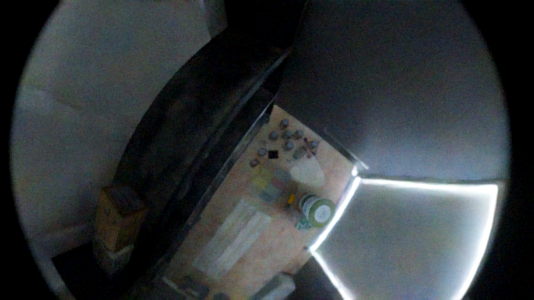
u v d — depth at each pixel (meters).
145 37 0.239
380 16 0.224
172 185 0.398
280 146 1.521
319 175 1.502
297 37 0.588
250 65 0.450
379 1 0.174
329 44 0.513
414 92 0.358
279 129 1.539
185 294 1.187
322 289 0.858
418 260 0.352
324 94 0.896
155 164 0.401
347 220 1.385
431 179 0.563
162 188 0.395
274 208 1.452
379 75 0.460
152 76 0.373
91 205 0.295
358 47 0.421
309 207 1.162
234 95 0.435
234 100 0.433
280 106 1.528
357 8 0.259
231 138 0.823
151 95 0.426
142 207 0.354
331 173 1.516
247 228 1.343
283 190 1.441
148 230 0.373
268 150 1.511
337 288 0.748
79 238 0.204
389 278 0.460
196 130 0.419
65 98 0.101
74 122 0.148
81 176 0.228
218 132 0.401
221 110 0.428
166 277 1.257
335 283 0.831
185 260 1.324
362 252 0.882
